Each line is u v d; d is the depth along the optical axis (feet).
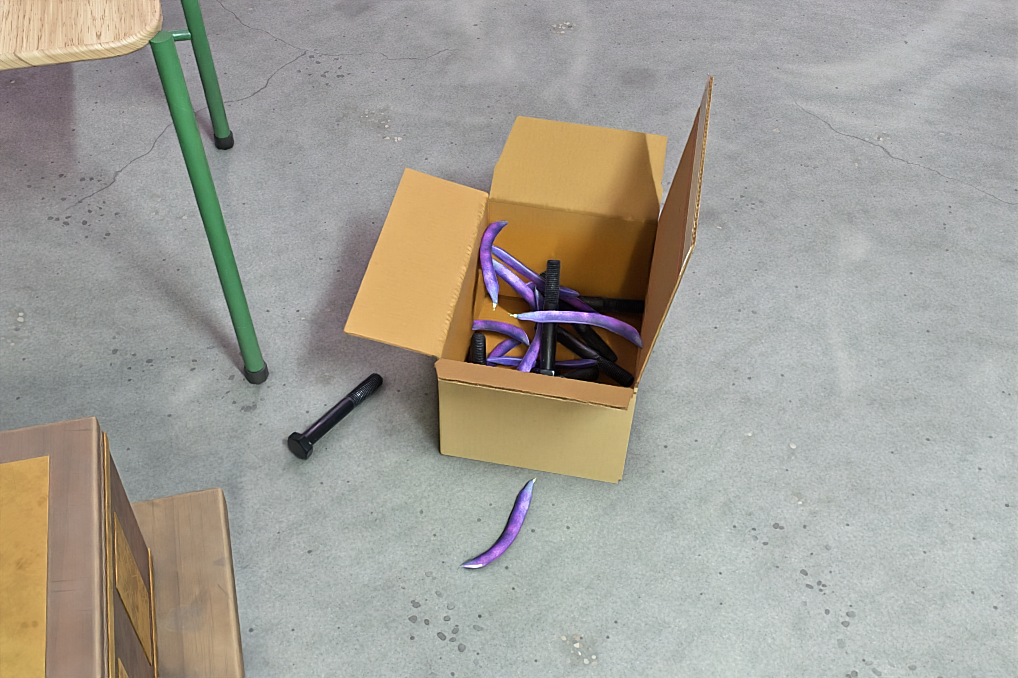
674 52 6.015
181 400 4.356
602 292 4.649
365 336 3.810
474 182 5.263
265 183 5.217
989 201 5.273
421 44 6.000
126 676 2.356
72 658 2.149
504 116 5.603
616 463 4.067
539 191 4.375
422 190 4.311
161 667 2.791
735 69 5.926
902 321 4.742
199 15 4.764
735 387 4.476
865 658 3.716
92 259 4.855
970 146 5.546
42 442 2.483
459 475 4.158
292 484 4.111
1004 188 5.339
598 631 3.755
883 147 5.522
